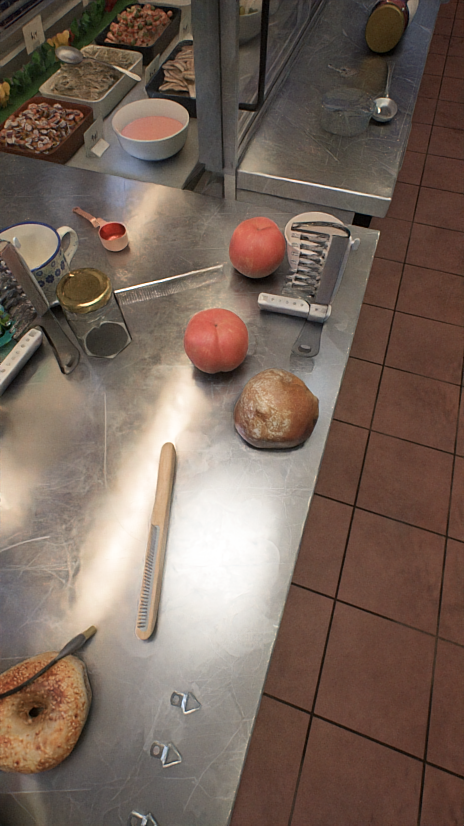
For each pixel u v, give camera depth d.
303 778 1.031
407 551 1.280
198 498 0.462
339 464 1.418
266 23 0.530
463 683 1.117
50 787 0.348
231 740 0.360
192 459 0.484
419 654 1.151
